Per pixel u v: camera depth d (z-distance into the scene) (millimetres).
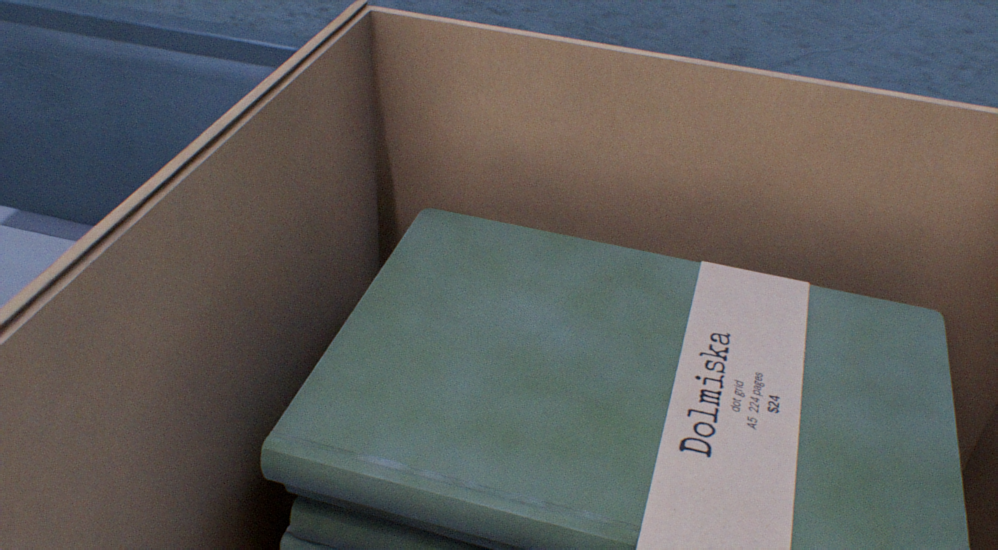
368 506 305
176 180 296
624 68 391
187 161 301
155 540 329
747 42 507
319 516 325
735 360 344
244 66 587
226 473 371
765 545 280
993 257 393
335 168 409
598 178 424
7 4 610
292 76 356
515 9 531
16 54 620
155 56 598
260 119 336
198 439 343
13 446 247
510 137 425
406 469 297
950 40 479
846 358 348
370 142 442
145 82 606
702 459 306
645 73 390
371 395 321
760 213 412
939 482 303
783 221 411
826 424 321
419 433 309
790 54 504
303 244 394
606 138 412
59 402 262
